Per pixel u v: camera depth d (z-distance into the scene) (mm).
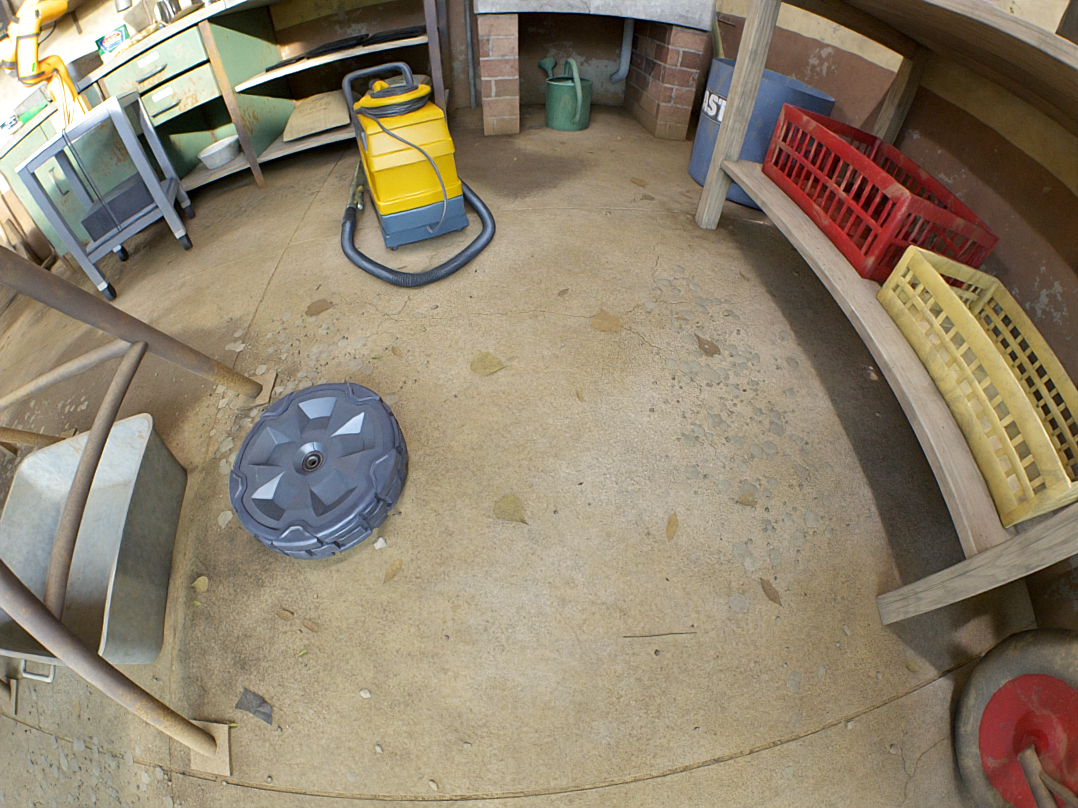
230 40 695
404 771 481
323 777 471
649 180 1121
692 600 579
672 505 640
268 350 787
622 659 547
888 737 474
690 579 592
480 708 520
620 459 673
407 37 866
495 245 925
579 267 885
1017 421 341
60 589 268
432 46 870
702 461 673
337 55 842
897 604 517
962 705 440
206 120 1171
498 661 546
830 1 350
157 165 984
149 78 610
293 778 466
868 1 255
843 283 577
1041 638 314
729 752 488
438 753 494
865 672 522
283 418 625
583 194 1054
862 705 501
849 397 746
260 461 607
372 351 775
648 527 625
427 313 818
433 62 927
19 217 1033
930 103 472
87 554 586
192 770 452
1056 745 250
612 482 656
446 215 851
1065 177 245
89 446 328
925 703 490
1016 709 341
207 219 1144
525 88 1462
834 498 647
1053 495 293
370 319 815
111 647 405
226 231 1070
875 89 606
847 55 617
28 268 195
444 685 532
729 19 993
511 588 588
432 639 557
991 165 410
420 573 595
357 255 872
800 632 555
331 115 1102
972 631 533
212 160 1104
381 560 602
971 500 401
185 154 1126
